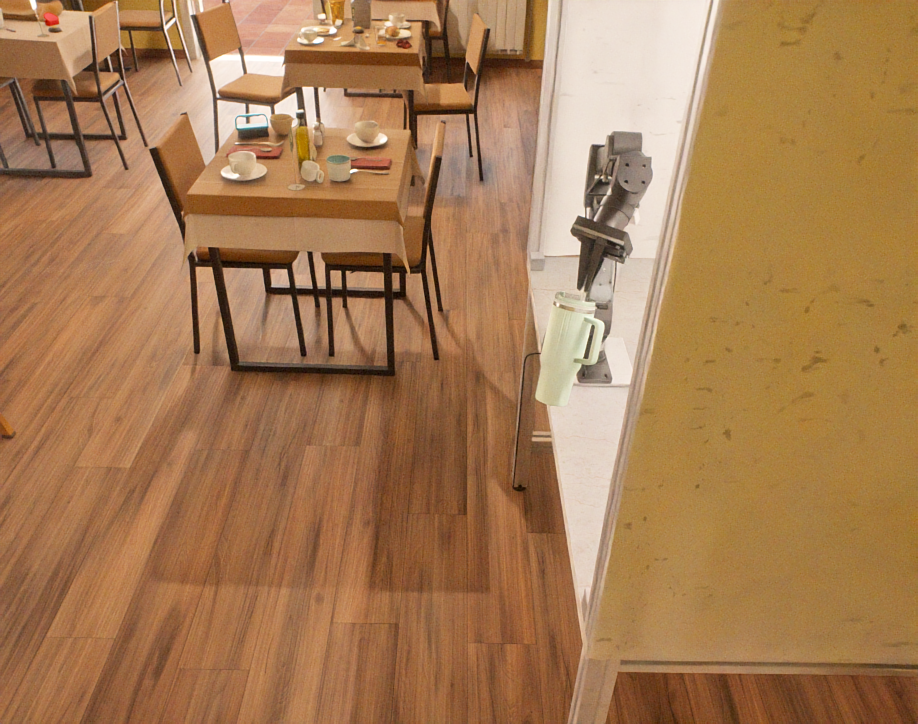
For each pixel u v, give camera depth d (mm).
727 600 1082
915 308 790
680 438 909
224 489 2594
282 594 2259
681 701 2023
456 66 6777
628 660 1213
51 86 4515
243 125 3078
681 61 1859
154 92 5982
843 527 983
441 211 4402
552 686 2046
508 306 3589
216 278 2872
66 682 2021
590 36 1833
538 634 2172
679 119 1941
